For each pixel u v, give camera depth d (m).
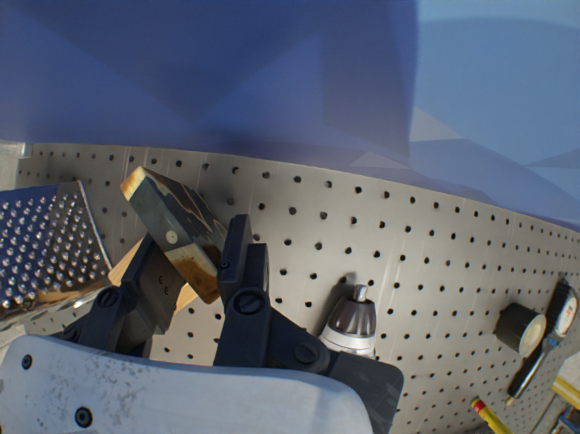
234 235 0.097
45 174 0.214
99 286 0.195
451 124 0.069
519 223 0.231
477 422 0.245
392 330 0.230
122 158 0.216
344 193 0.222
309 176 0.220
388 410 0.051
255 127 0.119
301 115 0.093
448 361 0.235
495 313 0.233
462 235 0.226
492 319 0.233
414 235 0.225
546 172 0.076
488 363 0.237
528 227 0.227
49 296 0.135
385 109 0.072
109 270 0.217
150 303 0.086
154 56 0.053
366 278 0.226
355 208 0.223
